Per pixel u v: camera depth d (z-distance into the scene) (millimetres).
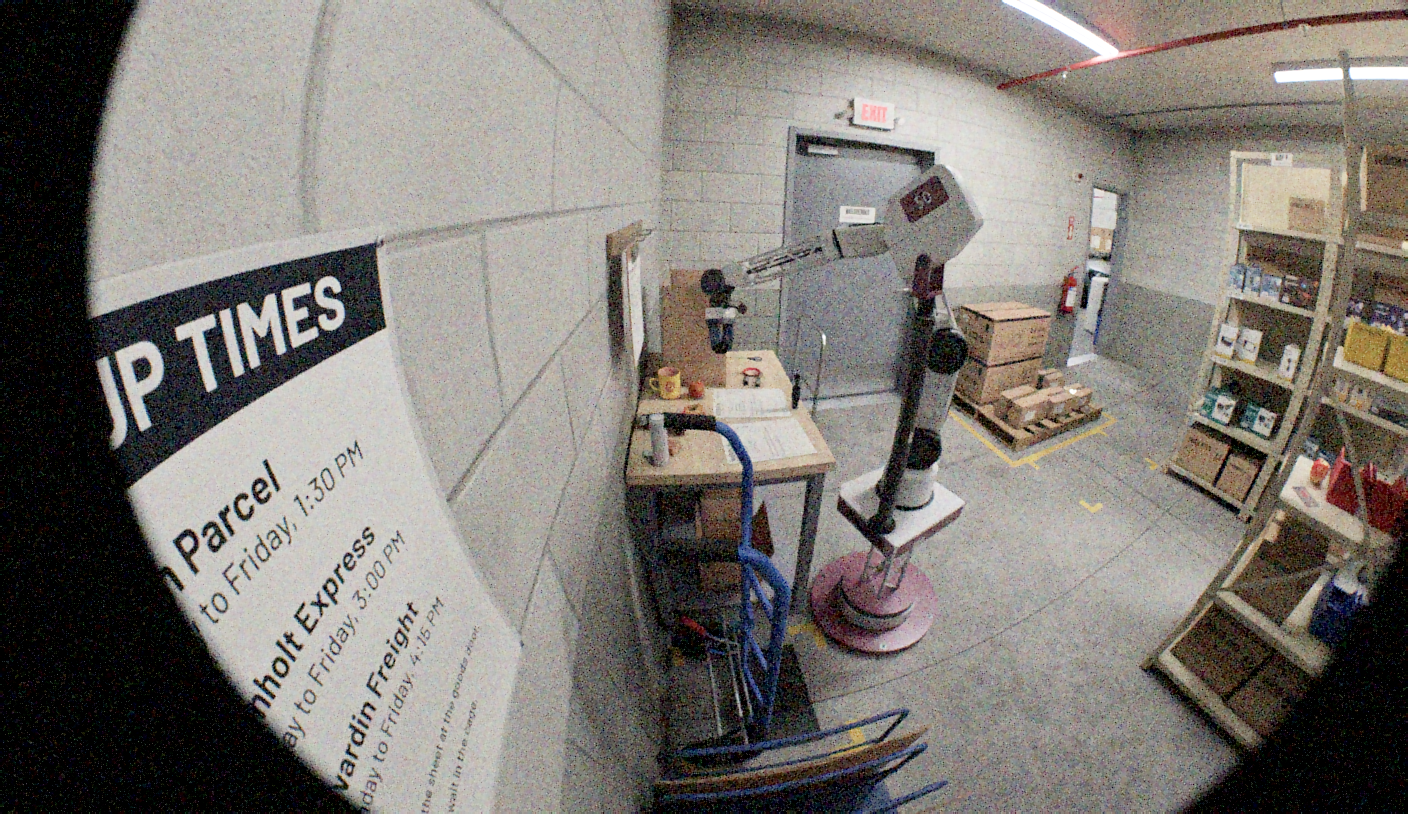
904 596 1152
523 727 149
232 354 51
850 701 797
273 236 80
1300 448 359
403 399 168
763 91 2550
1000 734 537
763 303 2791
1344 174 644
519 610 248
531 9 333
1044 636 898
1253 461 1045
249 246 64
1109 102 2904
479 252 297
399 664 76
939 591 1276
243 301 59
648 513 993
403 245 187
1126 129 3476
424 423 194
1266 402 1179
